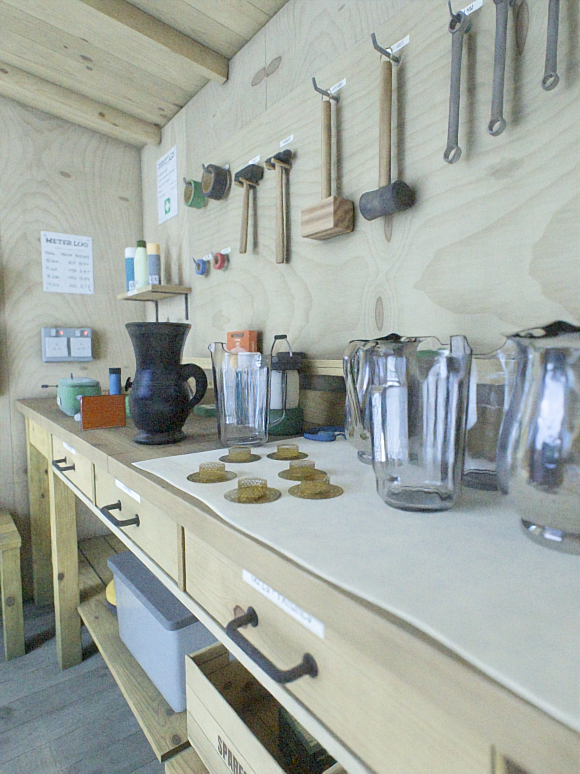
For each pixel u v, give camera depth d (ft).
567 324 1.643
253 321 4.937
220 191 5.111
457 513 1.840
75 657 5.320
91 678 5.112
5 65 5.549
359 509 1.898
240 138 4.958
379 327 3.535
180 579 2.376
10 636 5.416
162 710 3.734
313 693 1.552
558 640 1.036
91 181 6.984
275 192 4.507
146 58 5.259
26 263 6.524
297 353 4.130
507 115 2.679
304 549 1.520
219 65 5.089
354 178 3.664
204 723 3.197
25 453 6.634
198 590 2.239
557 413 1.409
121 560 4.604
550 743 0.817
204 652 3.457
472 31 2.822
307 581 1.353
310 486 2.089
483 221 2.827
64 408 4.854
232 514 1.852
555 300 2.522
